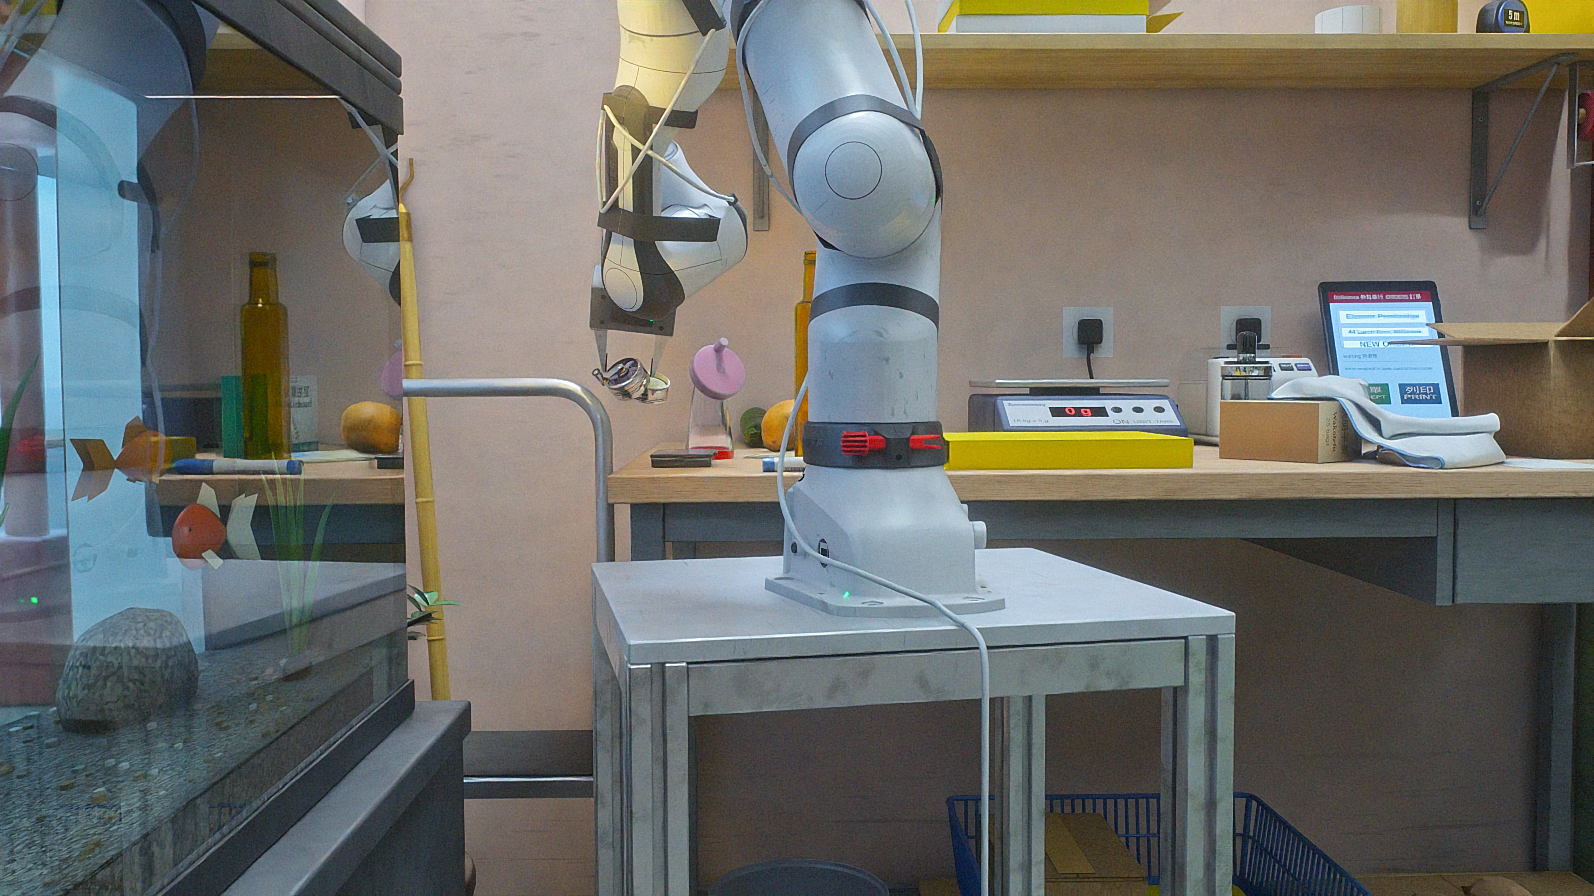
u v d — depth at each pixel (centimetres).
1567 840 205.0
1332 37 178.7
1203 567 207.6
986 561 125.4
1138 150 204.1
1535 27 193.5
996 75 193.6
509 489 205.0
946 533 100.0
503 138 202.2
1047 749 208.6
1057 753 208.6
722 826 208.2
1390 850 210.4
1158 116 203.9
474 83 201.7
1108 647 95.7
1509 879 173.9
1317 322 205.9
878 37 177.6
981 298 204.8
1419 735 209.6
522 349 203.9
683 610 99.7
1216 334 205.7
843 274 111.8
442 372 203.9
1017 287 204.8
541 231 203.1
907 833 208.8
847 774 208.2
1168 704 99.8
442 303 203.3
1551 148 205.2
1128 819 193.9
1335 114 204.4
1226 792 98.1
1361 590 208.2
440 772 87.0
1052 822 185.9
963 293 204.7
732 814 208.2
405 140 202.0
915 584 98.5
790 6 104.9
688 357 204.4
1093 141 203.9
